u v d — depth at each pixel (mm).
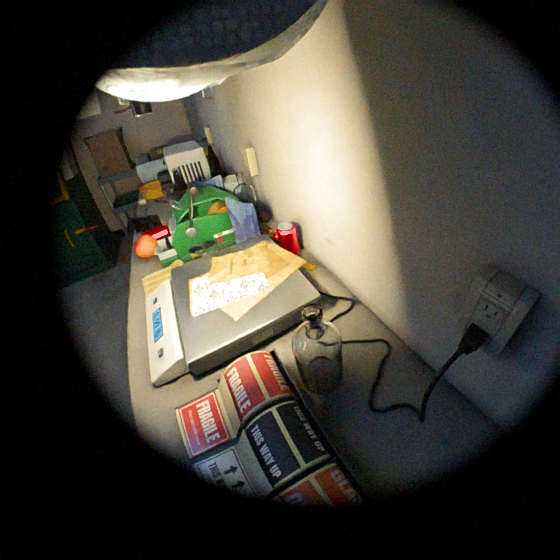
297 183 734
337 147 499
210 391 429
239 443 347
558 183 208
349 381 480
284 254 726
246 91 817
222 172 1722
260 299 580
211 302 578
